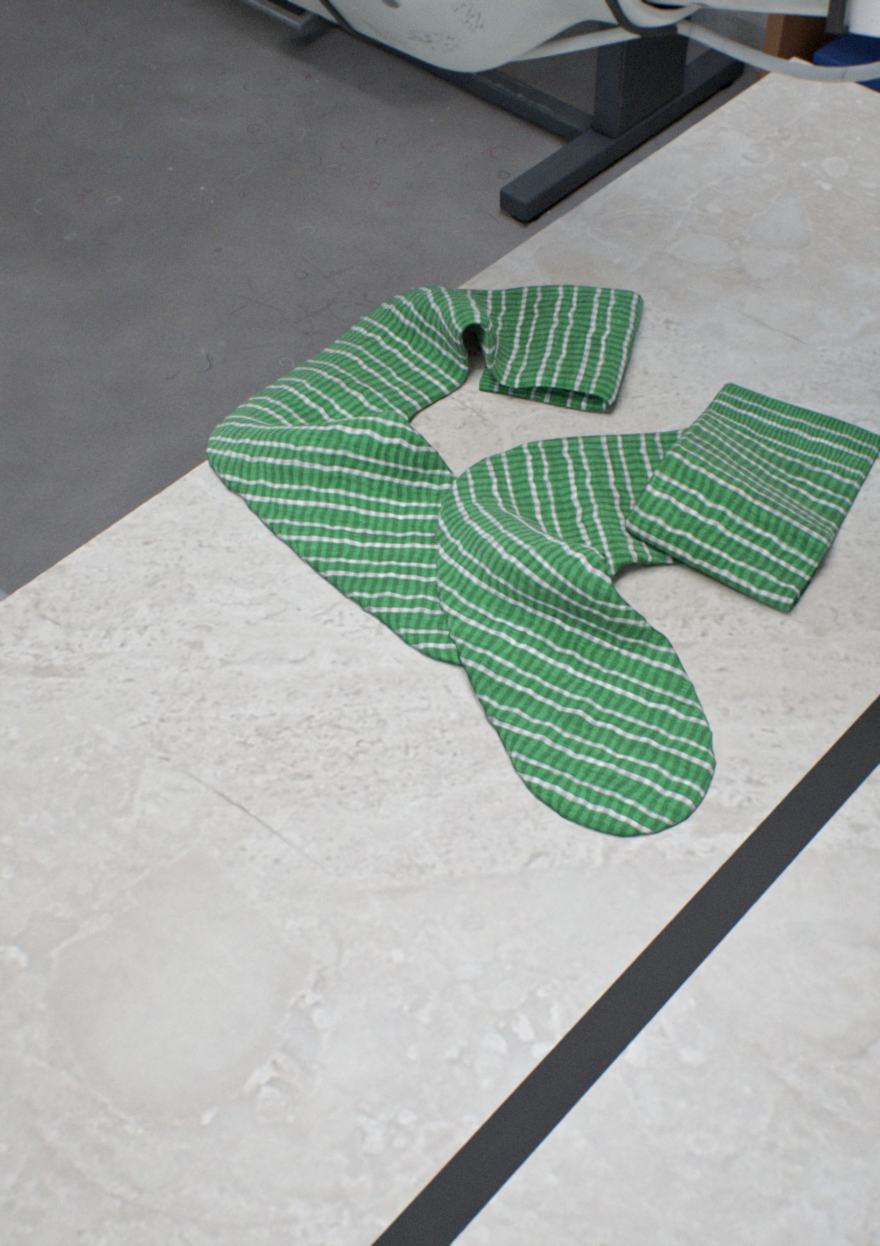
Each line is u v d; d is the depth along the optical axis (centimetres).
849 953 47.9
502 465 61.8
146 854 50.9
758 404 63.9
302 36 227.2
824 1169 43.6
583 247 71.9
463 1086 45.5
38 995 47.7
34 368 179.7
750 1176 43.5
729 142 77.2
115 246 194.7
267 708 54.7
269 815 51.8
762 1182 43.4
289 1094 45.4
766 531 57.4
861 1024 46.4
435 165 204.7
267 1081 45.7
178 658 56.3
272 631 57.1
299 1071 45.9
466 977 47.7
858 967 47.6
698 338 67.4
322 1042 46.5
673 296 69.3
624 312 66.5
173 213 199.0
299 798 52.2
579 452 62.2
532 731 53.3
